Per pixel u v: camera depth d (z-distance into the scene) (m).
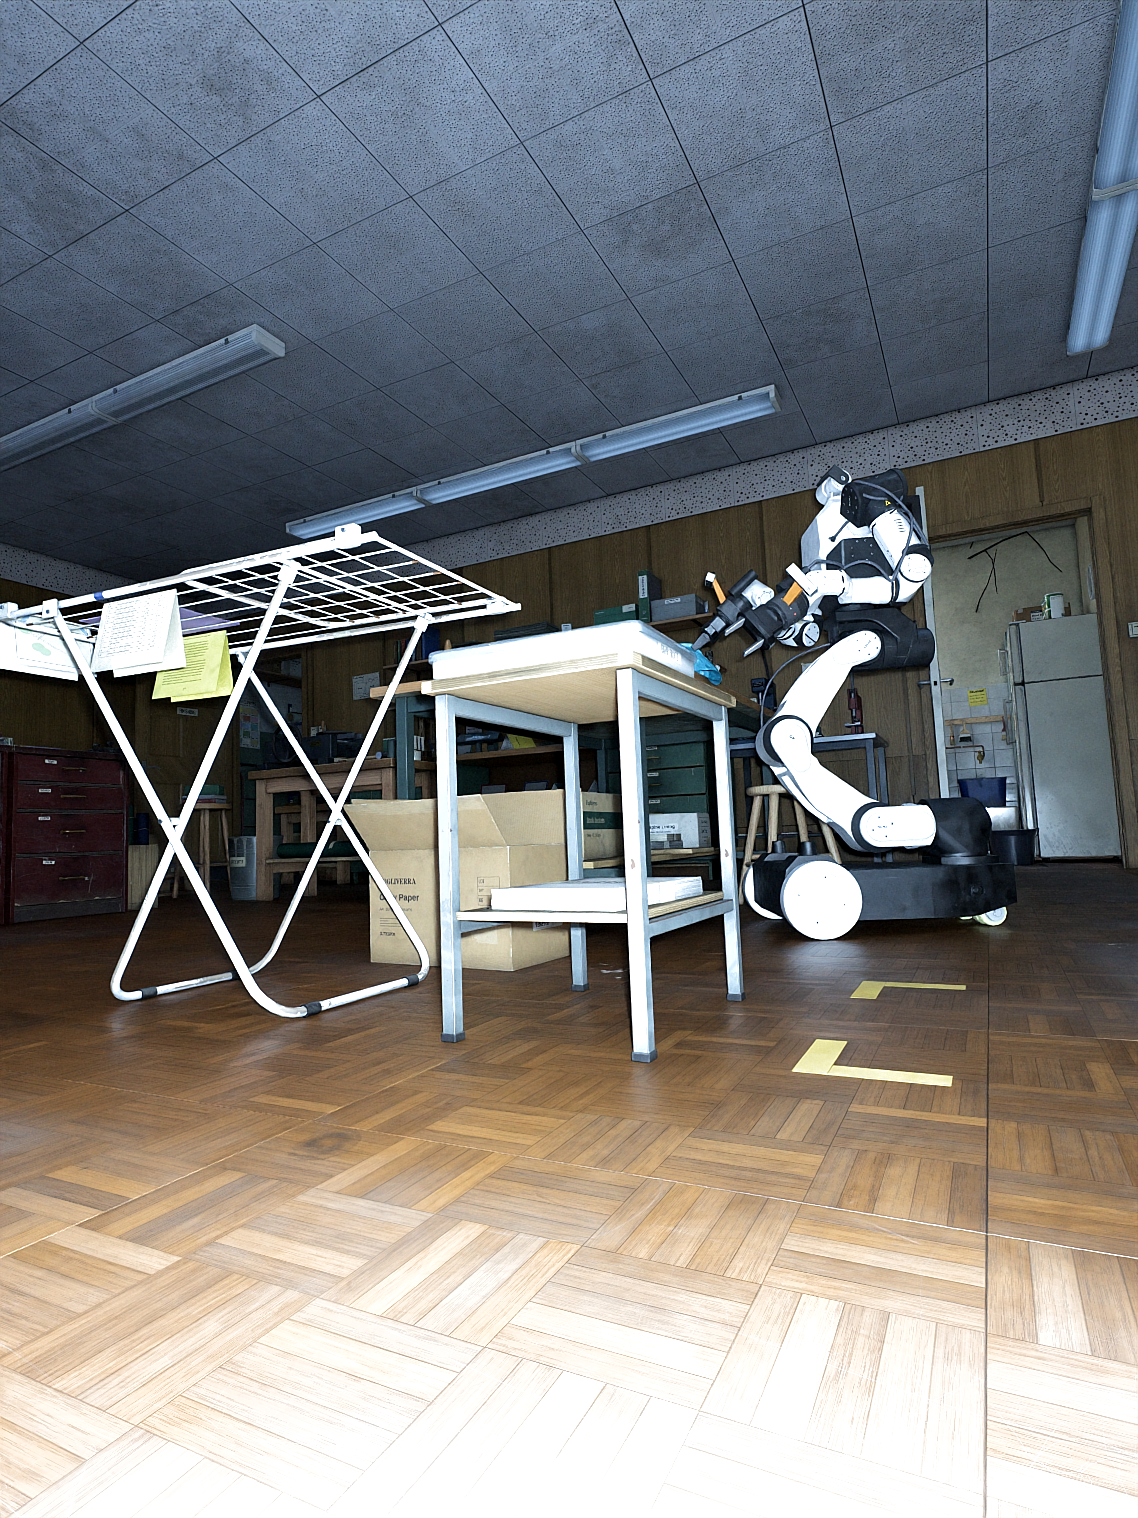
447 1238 0.590
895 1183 0.653
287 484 5.758
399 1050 1.133
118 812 4.067
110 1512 0.355
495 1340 0.467
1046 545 7.193
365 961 2.017
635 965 1.041
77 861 3.862
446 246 3.517
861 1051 1.040
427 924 1.912
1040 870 4.666
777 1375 0.428
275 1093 0.955
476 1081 0.973
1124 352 4.512
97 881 3.940
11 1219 0.647
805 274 3.782
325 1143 0.788
